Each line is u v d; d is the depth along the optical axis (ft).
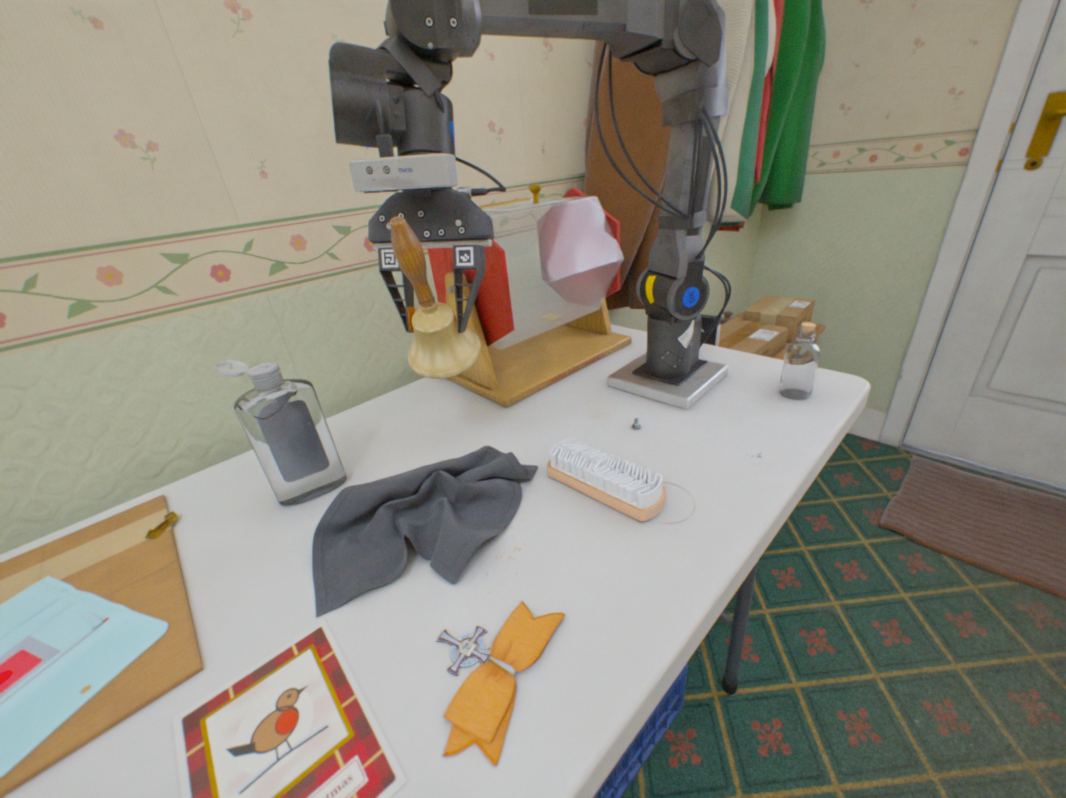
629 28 1.432
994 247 4.127
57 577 1.397
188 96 1.651
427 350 1.497
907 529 4.150
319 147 1.990
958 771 2.617
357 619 1.170
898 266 4.677
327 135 1.998
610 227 2.340
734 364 2.300
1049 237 3.865
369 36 2.004
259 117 1.813
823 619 3.516
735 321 4.774
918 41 3.971
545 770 0.838
